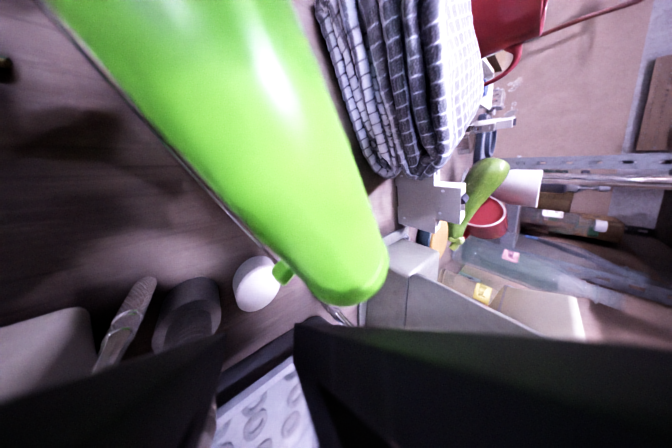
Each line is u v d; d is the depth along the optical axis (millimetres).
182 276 95
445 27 92
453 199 175
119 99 75
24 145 62
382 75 120
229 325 113
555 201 750
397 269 168
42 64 63
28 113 62
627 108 839
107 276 78
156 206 86
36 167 64
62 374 54
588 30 909
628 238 722
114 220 78
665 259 564
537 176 318
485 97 402
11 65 59
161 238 88
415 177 145
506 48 205
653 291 379
